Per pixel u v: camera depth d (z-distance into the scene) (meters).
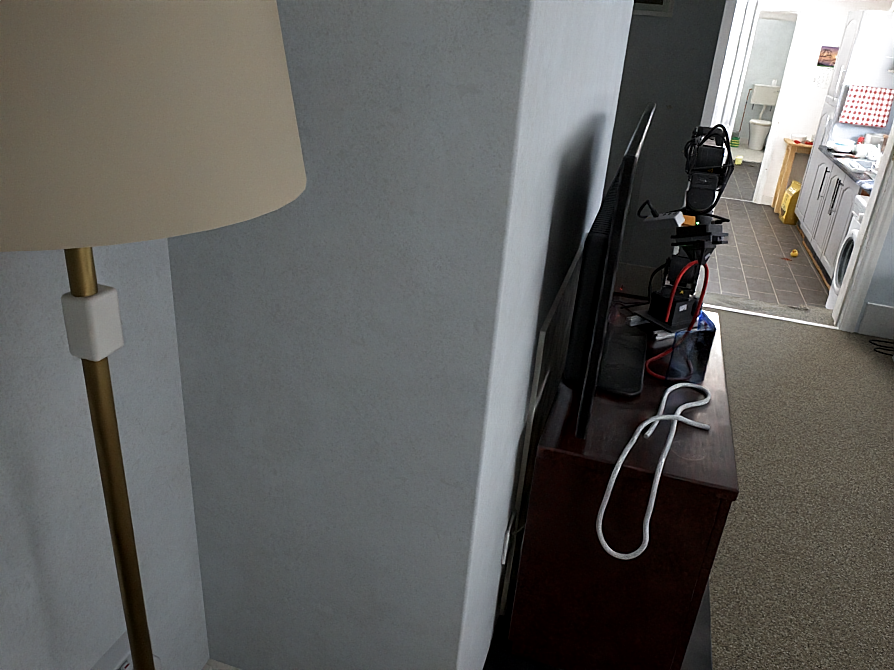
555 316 1.513
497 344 0.945
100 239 0.418
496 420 1.064
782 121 7.728
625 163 1.099
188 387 1.126
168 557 1.183
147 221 0.431
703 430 1.438
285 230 0.961
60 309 0.856
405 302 0.948
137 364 1.015
